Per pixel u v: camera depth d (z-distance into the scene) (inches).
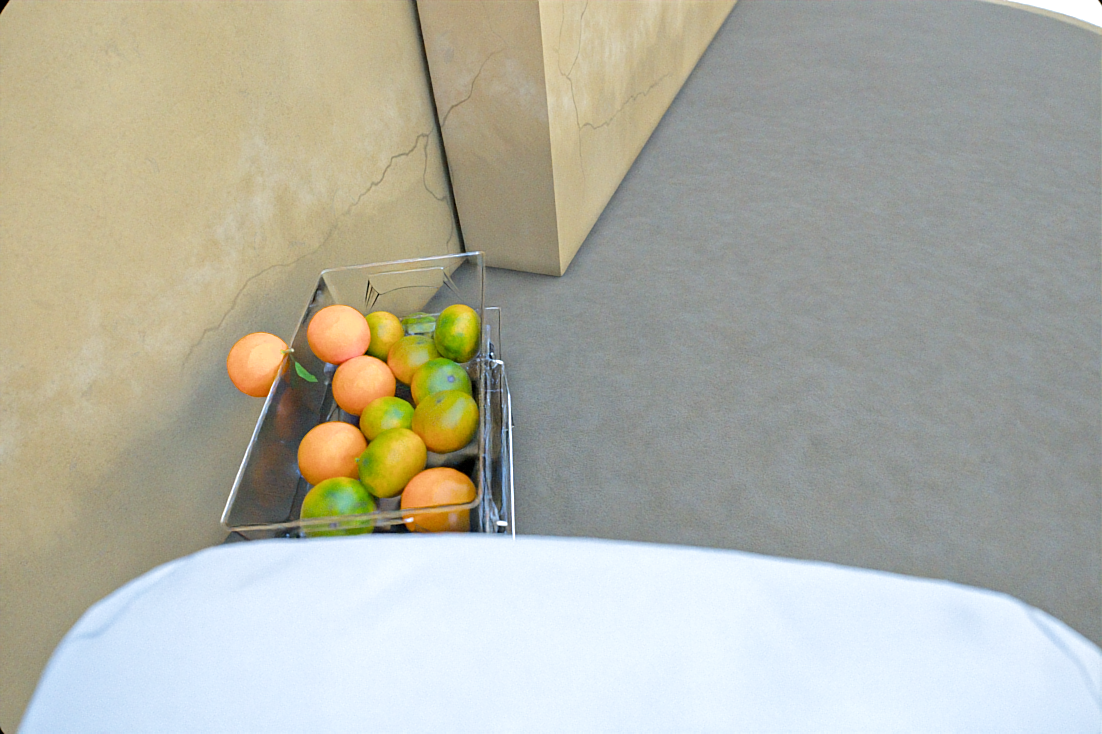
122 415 26.06
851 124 76.22
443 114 45.46
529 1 37.25
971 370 39.43
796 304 46.71
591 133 52.82
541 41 38.87
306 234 35.79
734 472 34.79
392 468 22.99
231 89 28.24
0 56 17.13
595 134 54.01
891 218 56.21
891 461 34.30
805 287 48.37
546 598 9.96
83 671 8.26
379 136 40.54
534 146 44.58
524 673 8.40
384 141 41.19
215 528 32.84
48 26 18.74
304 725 7.43
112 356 25.08
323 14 32.89
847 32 119.39
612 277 51.77
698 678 8.13
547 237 49.96
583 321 47.24
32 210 20.33
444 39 41.13
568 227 51.63
